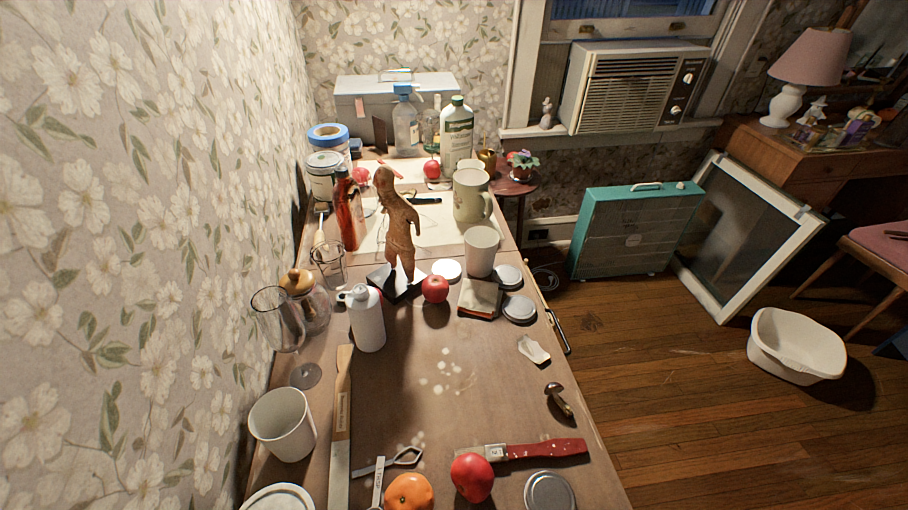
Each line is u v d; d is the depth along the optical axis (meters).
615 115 1.644
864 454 1.384
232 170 0.705
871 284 2.025
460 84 1.580
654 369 1.632
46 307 0.320
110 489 0.367
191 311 0.529
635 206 1.723
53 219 0.334
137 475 0.403
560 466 0.591
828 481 1.316
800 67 1.523
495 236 0.875
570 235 2.228
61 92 0.356
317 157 1.076
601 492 0.565
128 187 0.430
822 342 1.632
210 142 0.632
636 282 2.021
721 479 1.316
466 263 0.892
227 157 0.690
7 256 0.293
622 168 1.988
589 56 1.456
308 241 0.994
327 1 1.328
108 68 0.418
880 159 1.583
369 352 0.742
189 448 0.496
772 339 1.749
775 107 1.675
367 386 0.689
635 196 1.695
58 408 0.322
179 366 0.491
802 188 1.628
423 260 0.943
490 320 0.804
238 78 0.778
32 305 0.309
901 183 1.825
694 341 1.742
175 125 0.535
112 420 0.377
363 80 1.378
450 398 0.673
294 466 0.588
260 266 0.795
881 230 1.630
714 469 1.339
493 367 0.720
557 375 0.708
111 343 0.384
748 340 1.706
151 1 0.509
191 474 0.495
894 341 1.616
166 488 0.446
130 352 0.409
